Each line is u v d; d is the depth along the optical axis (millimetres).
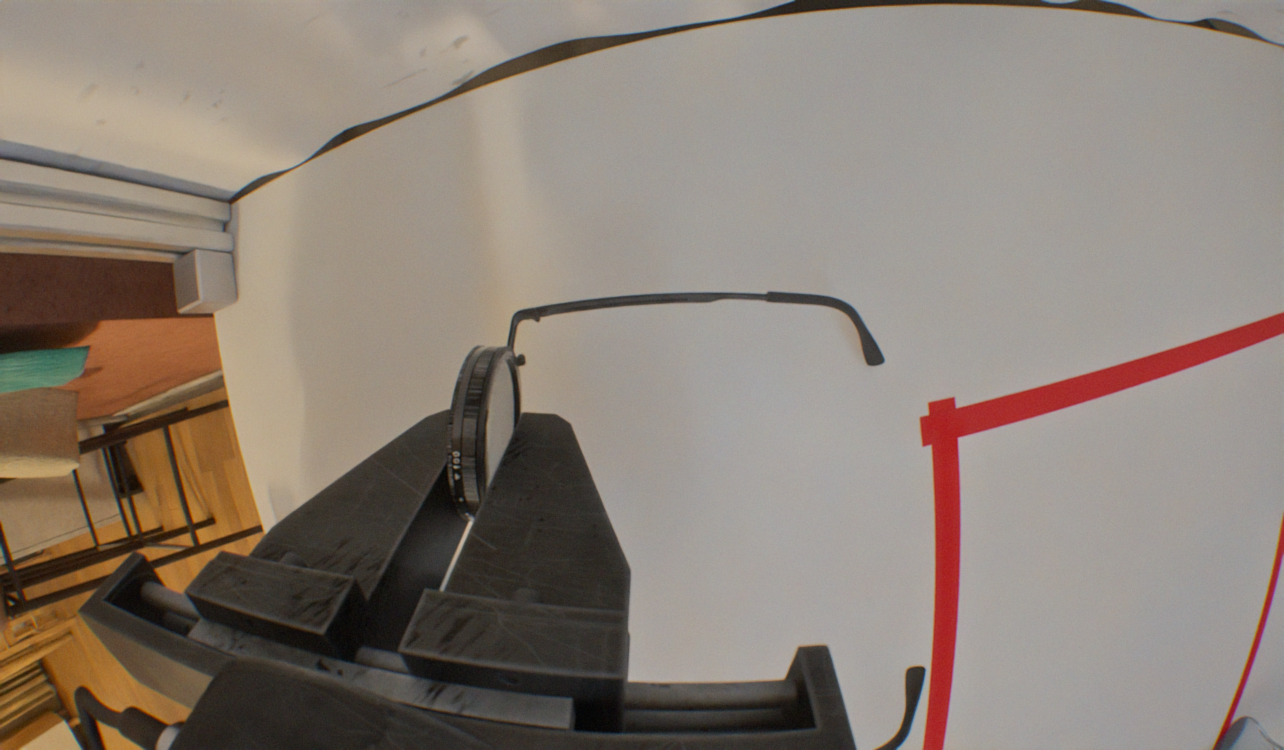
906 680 138
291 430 225
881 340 186
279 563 73
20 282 277
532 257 199
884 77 173
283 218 213
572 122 191
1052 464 180
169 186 176
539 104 192
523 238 199
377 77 166
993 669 193
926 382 185
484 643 64
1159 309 164
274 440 228
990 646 192
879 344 186
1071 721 189
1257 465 158
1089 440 176
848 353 188
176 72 112
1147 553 175
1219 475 164
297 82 151
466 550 90
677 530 204
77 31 70
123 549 809
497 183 198
